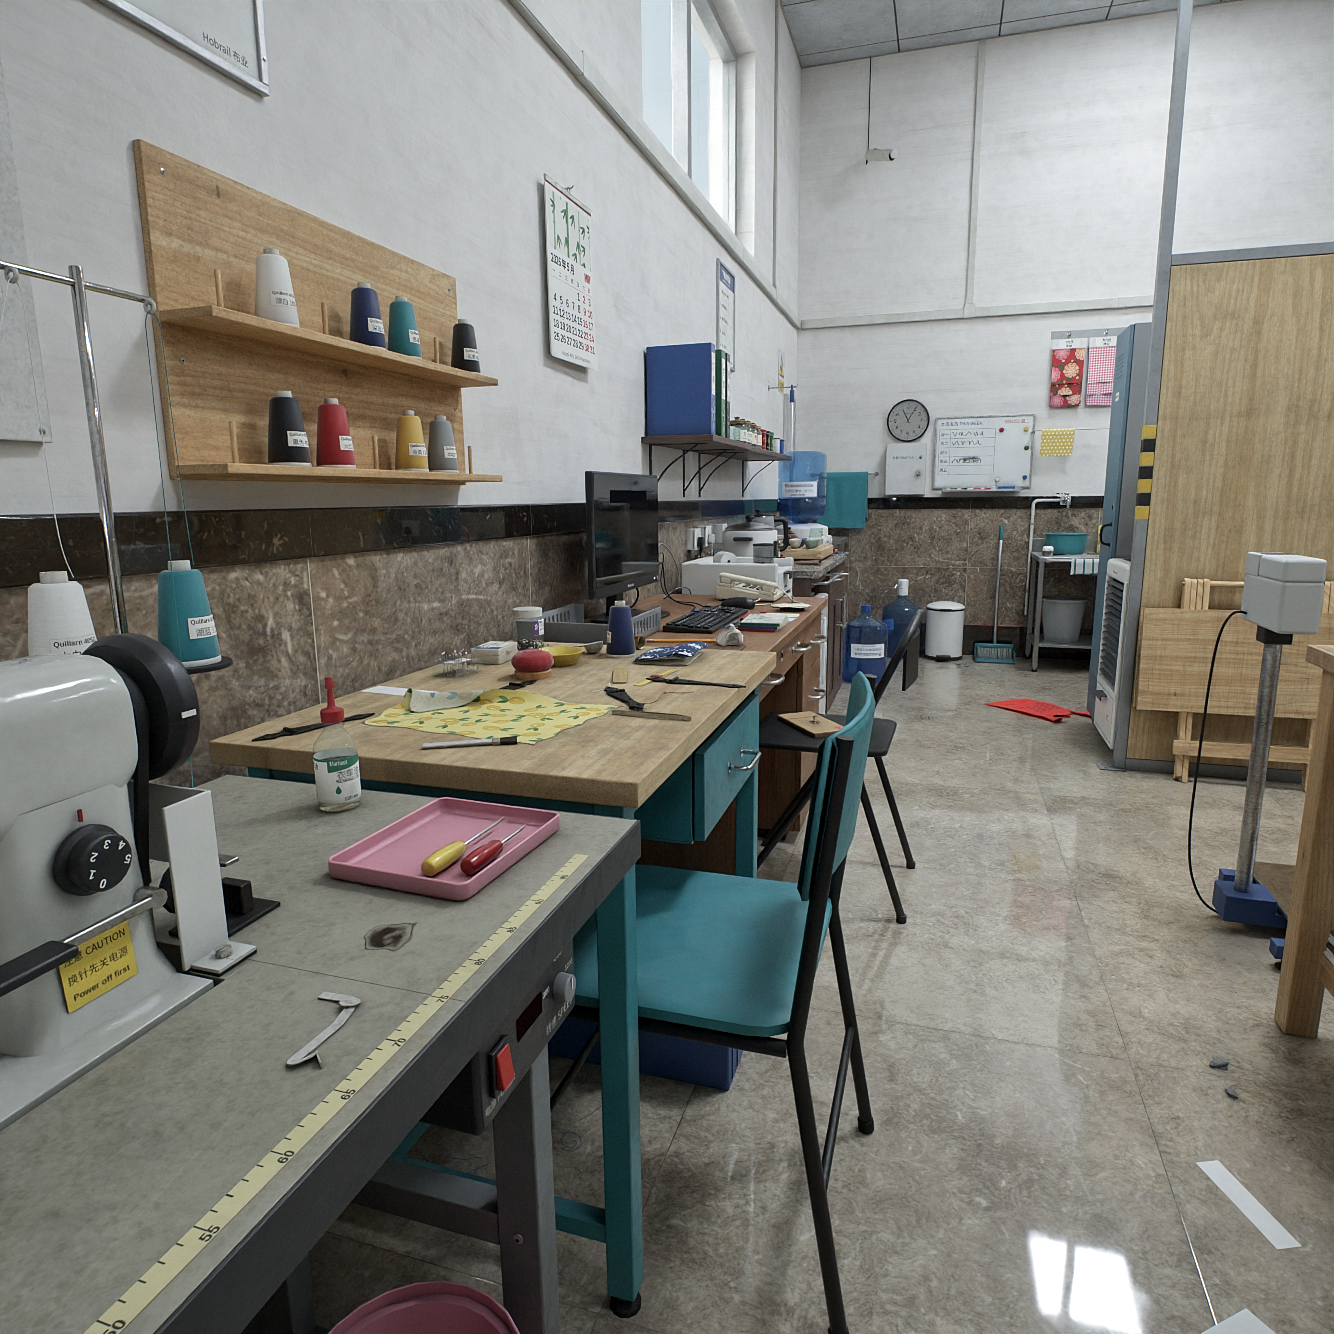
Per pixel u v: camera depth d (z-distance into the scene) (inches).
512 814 35.40
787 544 155.02
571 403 94.73
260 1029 21.65
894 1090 62.59
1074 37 200.79
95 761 21.90
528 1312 36.24
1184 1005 72.45
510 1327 34.14
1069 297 211.02
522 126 81.05
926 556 231.91
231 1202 16.24
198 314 43.34
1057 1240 49.67
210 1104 18.94
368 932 26.52
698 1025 42.73
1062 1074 64.04
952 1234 50.21
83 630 31.13
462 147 71.41
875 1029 69.83
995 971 78.12
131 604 43.16
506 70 77.67
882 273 223.07
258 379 50.76
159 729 23.88
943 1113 60.16
